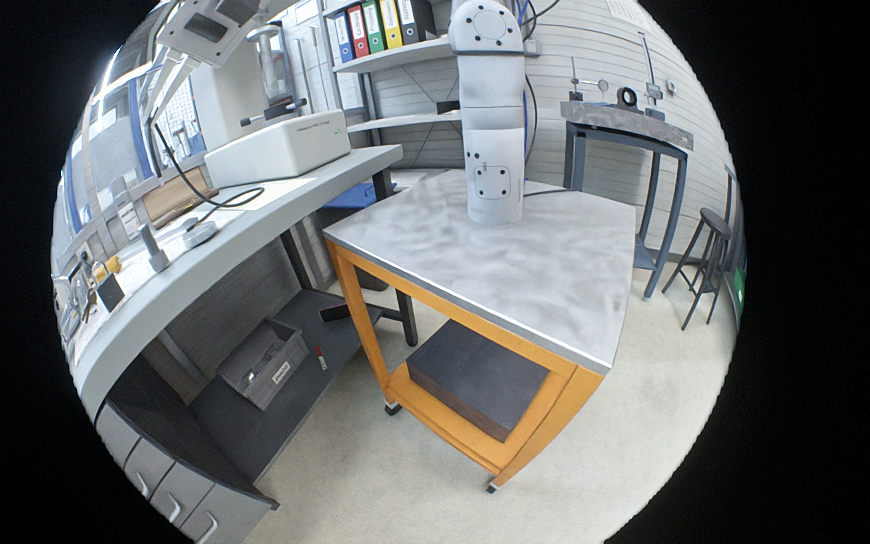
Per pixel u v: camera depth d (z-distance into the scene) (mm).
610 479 407
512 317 228
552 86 1052
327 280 1521
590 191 1255
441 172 1531
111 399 137
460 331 719
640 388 630
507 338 241
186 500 174
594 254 278
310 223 1359
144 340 195
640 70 691
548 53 951
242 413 681
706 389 370
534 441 282
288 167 529
